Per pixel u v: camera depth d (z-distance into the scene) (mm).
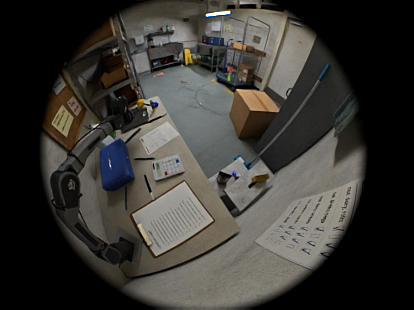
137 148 545
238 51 1549
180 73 2832
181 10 1707
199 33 2716
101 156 418
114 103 310
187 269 244
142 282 183
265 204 493
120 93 896
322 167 276
